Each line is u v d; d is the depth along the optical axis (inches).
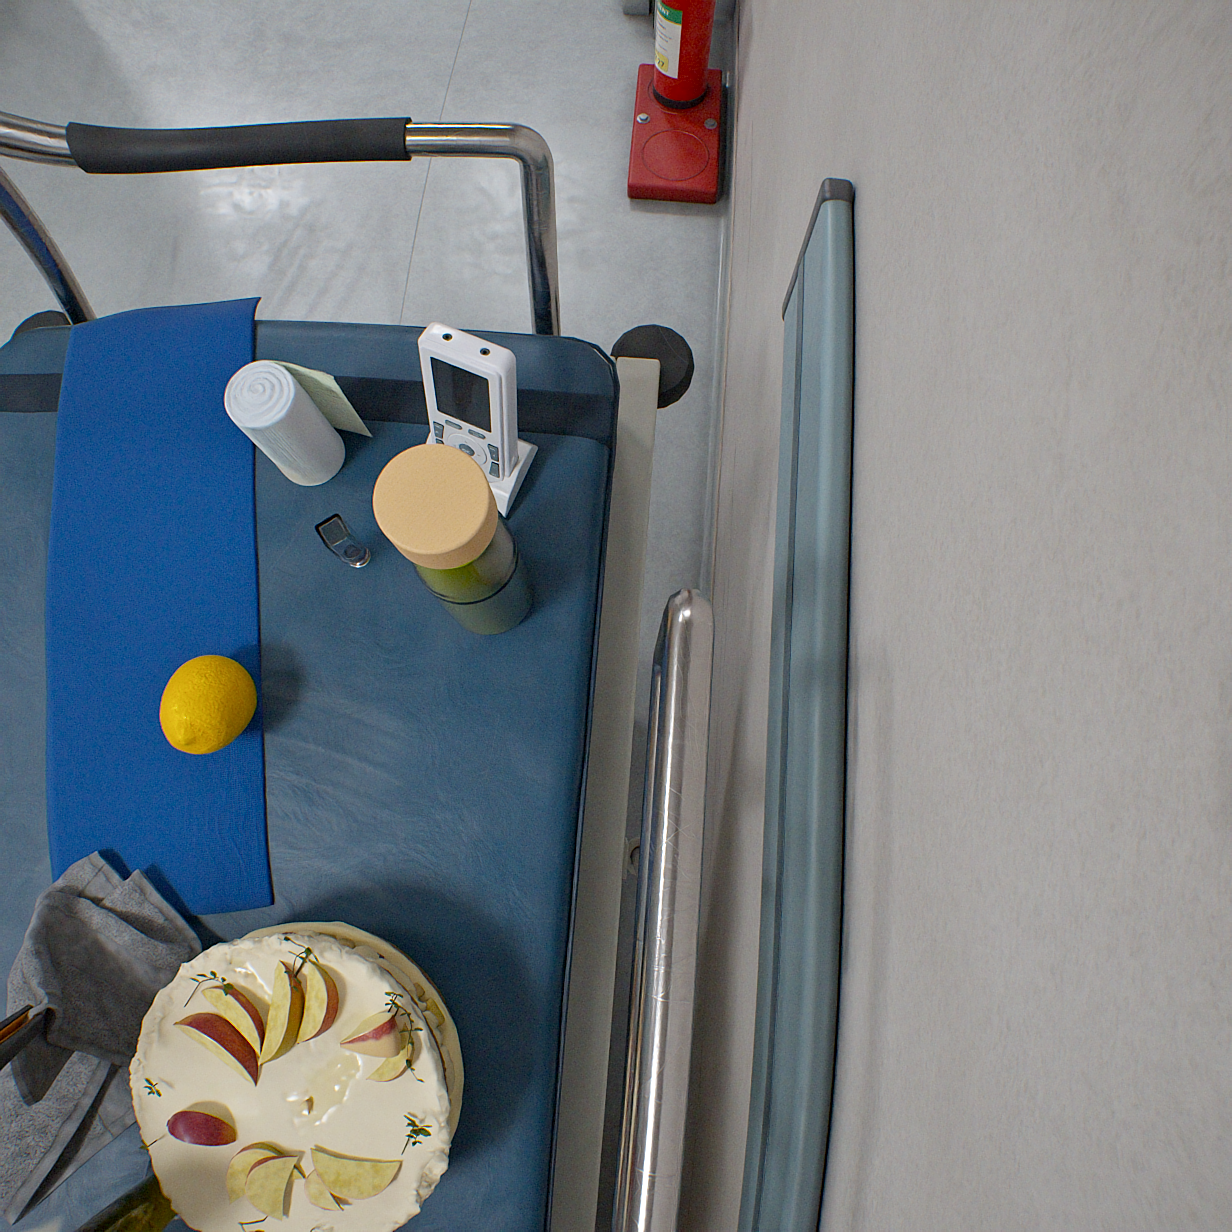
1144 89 7.90
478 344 20.19
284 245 61.33
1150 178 7.65
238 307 26.16
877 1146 13.75
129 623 23.81
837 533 19.16
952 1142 10.71
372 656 23.75
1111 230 8.42
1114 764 8.17
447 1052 20.22
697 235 61.47
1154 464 7.73
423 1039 18.70
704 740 13.17
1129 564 8.16
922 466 14.86
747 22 53.84
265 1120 18.20
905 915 13.94
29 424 25.31
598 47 65.53
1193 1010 6.30
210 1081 18.36
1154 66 7.83
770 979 20.63
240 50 65.91
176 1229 20.46
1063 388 9.75
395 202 62.07
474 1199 20.78
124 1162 20.78
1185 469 7.18
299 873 22.52
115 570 24.14
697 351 59.51
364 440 25.10
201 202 62.39
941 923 12.36
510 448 22.82
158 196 62.64
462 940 22.22
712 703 47.22
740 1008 29.85
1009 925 10.14
